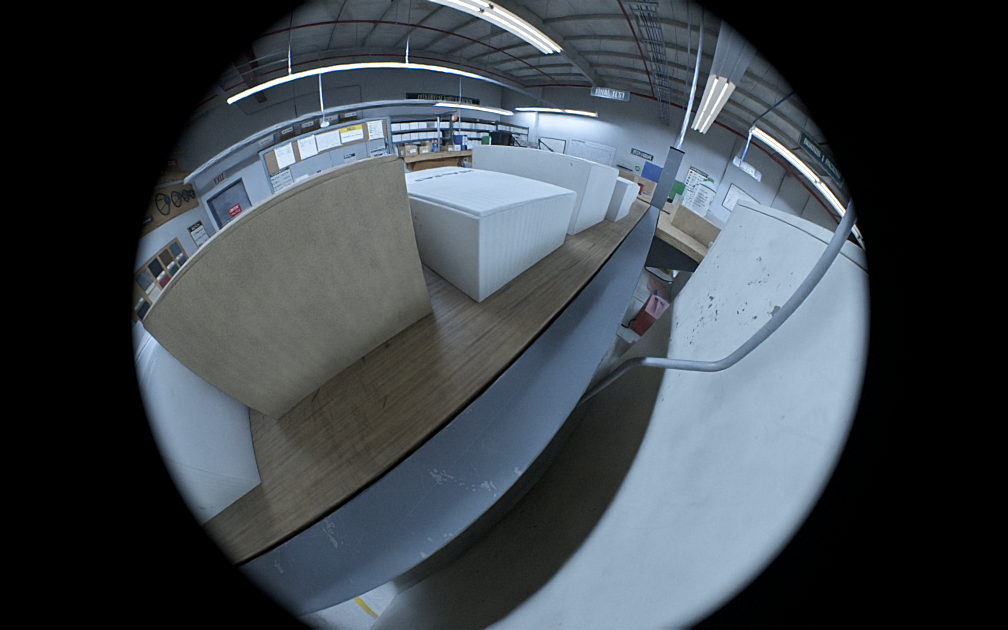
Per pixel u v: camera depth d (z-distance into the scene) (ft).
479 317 0.386
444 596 0.285
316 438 0.187
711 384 0.377
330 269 0.185
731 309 0.426
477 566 0.494
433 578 0.499
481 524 0.941
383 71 5.392
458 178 0.479
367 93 6.074
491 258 0.354
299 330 0.180
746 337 0.298
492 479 0.202
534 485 1.169
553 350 0.350
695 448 0.285
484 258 0.338
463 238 0.321
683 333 0.774
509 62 6.808
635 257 0.657
